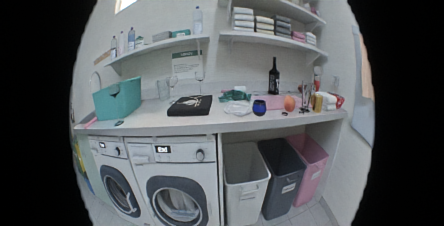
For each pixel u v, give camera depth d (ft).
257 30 2.836
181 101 2.619
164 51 3.471
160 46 2.978
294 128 4.531
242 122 1.959
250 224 3.350
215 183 2.366
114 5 2.554
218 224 2.757
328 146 3.094
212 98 3.034
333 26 2.275
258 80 3.948
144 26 3.145
